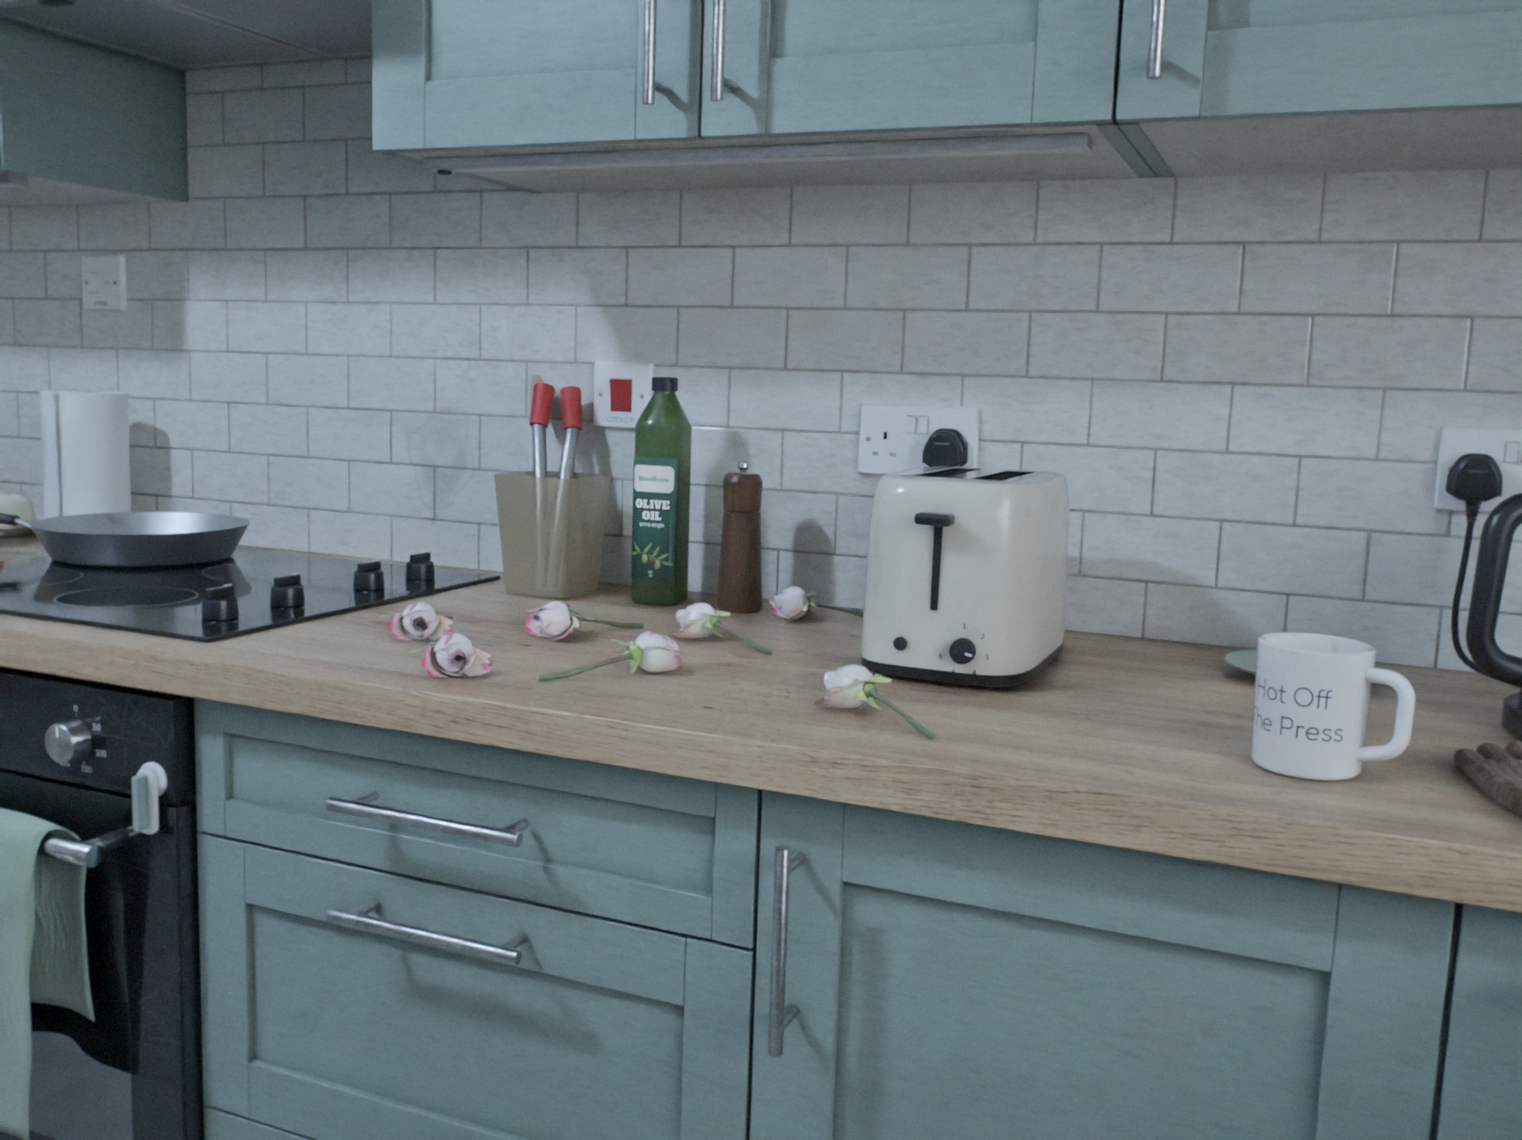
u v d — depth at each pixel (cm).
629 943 113.0
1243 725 113.0
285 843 126.9
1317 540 143.3
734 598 158.1
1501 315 134.3
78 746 130.9
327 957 127.4
